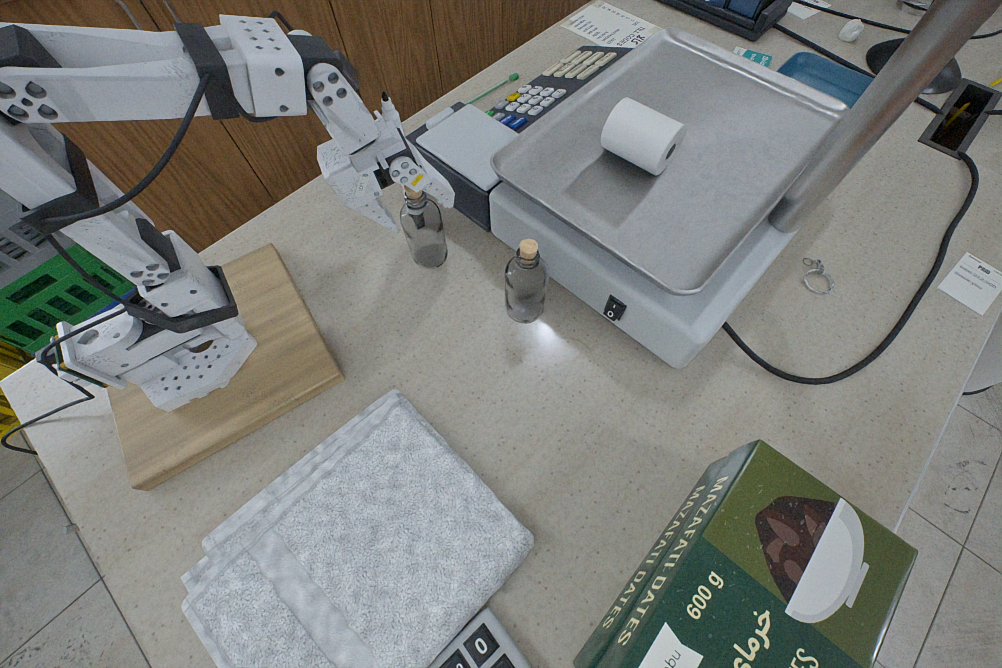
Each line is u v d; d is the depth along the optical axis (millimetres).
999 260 463
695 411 389
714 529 263
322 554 325
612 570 332
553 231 393
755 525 264
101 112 208
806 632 239
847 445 374
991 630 1056
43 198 222
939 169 525
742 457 291
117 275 1304
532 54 637
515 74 603
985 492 1203
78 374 325
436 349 419
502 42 1895
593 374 406
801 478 276
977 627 1059
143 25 1014
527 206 406
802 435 378
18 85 186
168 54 231
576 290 421
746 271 371
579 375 405
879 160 532
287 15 1221
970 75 608
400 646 296
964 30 238
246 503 349
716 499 280
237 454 374
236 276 437
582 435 380
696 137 425
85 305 1220
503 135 450
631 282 367
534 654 308
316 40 265
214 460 372
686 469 366
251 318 415
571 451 373
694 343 348
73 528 422
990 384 1256
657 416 387
